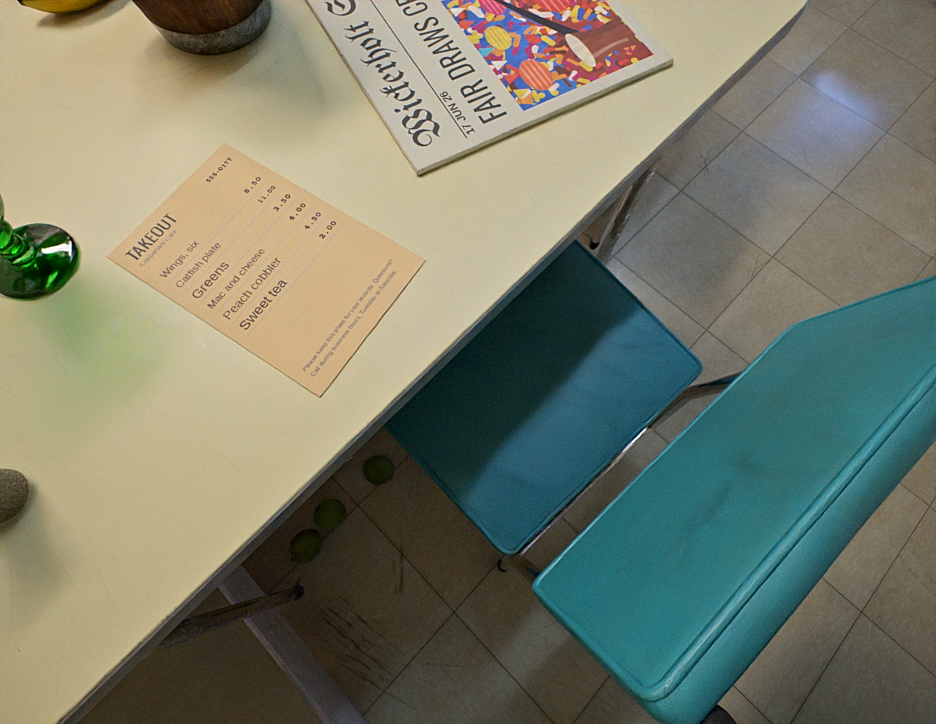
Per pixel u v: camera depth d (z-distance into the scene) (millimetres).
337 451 328
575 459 610
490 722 907
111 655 287
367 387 342
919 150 1364
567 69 436
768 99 1414
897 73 1456
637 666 247
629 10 470
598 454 614
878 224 1282
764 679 940
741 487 309
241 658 759
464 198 396
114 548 305
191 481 319
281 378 343
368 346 352
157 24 413
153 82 428
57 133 408
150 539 307
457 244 382
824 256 1247
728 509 298
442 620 959
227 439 329
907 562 1014
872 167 1342
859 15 1532
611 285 693
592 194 400
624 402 635
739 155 1346
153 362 345
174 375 342
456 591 976
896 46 1492
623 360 653
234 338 351
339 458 332
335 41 440
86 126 411
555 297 681
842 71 1455
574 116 426
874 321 375
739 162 1339
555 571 411
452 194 397
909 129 1388
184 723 565
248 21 424
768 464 310
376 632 950
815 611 980
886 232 1275
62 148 403
